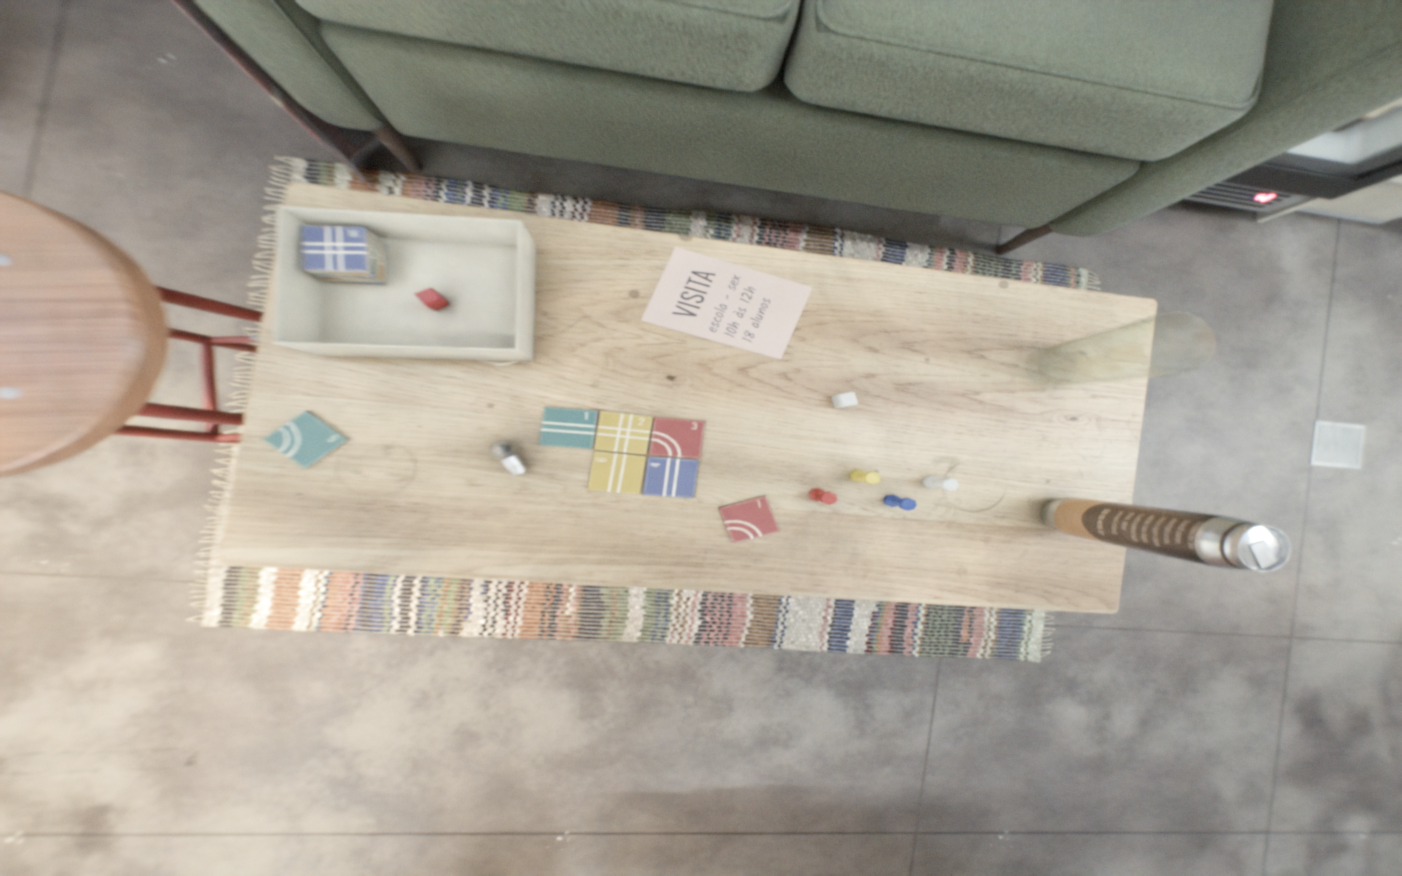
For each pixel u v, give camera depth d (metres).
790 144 0.566
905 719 0.830
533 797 0.760
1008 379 0.392
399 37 0.471
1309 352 0.932
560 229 0.354
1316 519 0.929
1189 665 0.894
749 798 0.798
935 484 0.370
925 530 0.382
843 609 0.815
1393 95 0.414
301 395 0.333
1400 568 0.949
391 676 0.739
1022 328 0.394
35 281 0.285
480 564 0.344
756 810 0.799
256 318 0.445
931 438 0.384
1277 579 0.917
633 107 0.527
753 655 0.802
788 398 0.371
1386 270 0.955
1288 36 0.438
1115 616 0.878
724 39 0.409
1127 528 0.317
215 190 0.720
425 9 0.406
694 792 0.788
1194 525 0.282
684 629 0.784
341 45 0.476
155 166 0.712
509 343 0.346
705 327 0.364
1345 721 0.930
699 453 0.360
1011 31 0.402
